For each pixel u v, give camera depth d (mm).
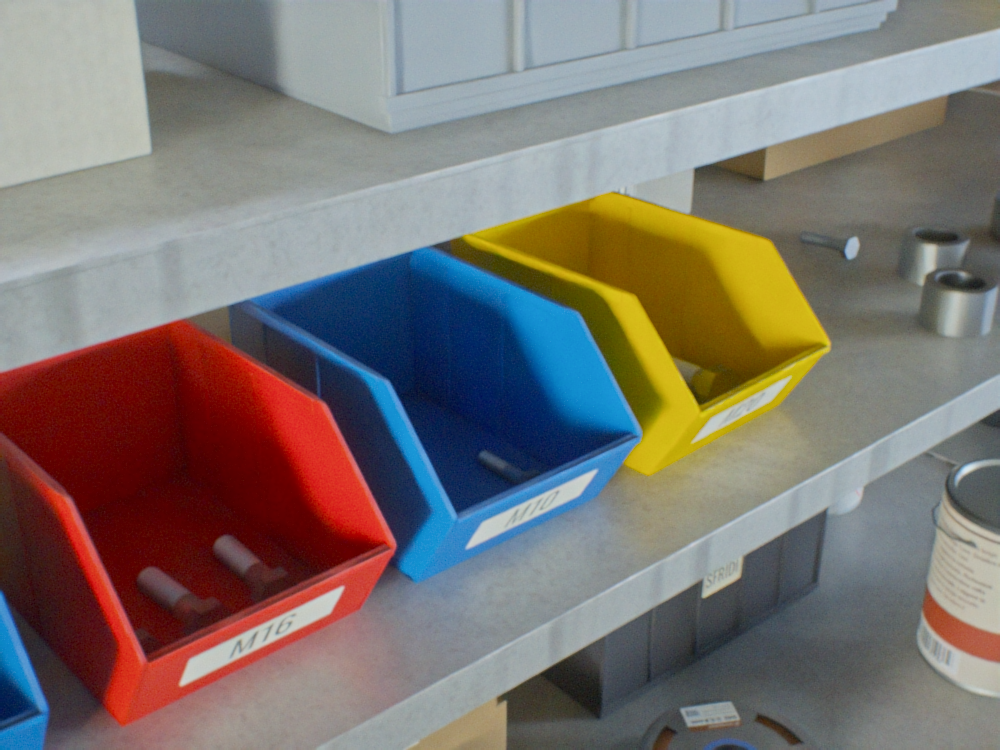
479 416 930
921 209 1368
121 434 831
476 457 896
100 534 809
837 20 800
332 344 920
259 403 761
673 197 1325
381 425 747
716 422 882
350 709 672
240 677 695
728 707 1451
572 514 839
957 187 1434
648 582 795
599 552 801
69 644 685
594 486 834
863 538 1852
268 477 781
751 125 709
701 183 1443
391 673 698
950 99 1773
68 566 646
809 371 1025
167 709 672
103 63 560
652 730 1418
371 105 621
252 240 522
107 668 648
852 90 760
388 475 758
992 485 1545
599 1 673
